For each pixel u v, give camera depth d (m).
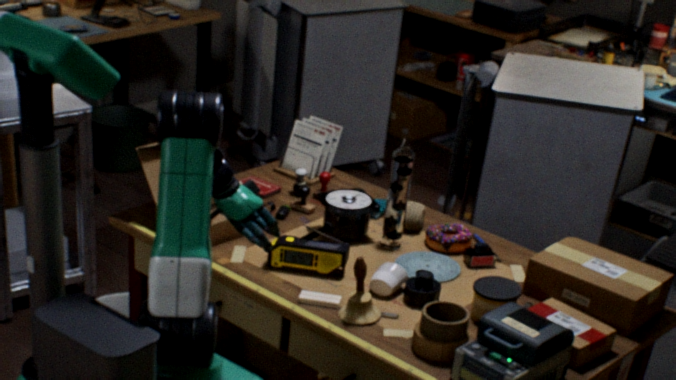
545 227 3.696
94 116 4.541
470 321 2.217
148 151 2.451
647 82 3.910
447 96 5.295
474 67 3.676
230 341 2.815
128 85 4.917
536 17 4.489
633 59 3.958
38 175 1.555
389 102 4.527
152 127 5.006
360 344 2.112
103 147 4.466
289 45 4.274
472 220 3.741
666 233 4.372
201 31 4.290
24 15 4.041
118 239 4.018
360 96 4.437
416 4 4.739
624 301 2.173
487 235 2.570
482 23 4.522
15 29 1.473
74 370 1.569
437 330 2.053
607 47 4.101
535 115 3.495
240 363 2.889
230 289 2.335
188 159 1.673
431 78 4.873
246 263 2.368
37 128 1.519
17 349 3.346
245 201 2.033
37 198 1.575
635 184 4.628
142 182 4.471
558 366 2.010
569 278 2.238
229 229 2.434
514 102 3.488
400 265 2.395
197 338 1.679
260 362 2.827
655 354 3.571
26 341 3.387
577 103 3.421
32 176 1.556
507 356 1.962
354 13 4.208
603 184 3.565
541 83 3.553
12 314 3.463
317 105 4.357
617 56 4.234
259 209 2.061
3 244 3.312
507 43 4.468
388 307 2.243
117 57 4.719
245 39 4.362
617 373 2.291
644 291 2.191
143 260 2.521
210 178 1.687
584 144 3.508
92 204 3.422
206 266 1.676
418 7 4.708
